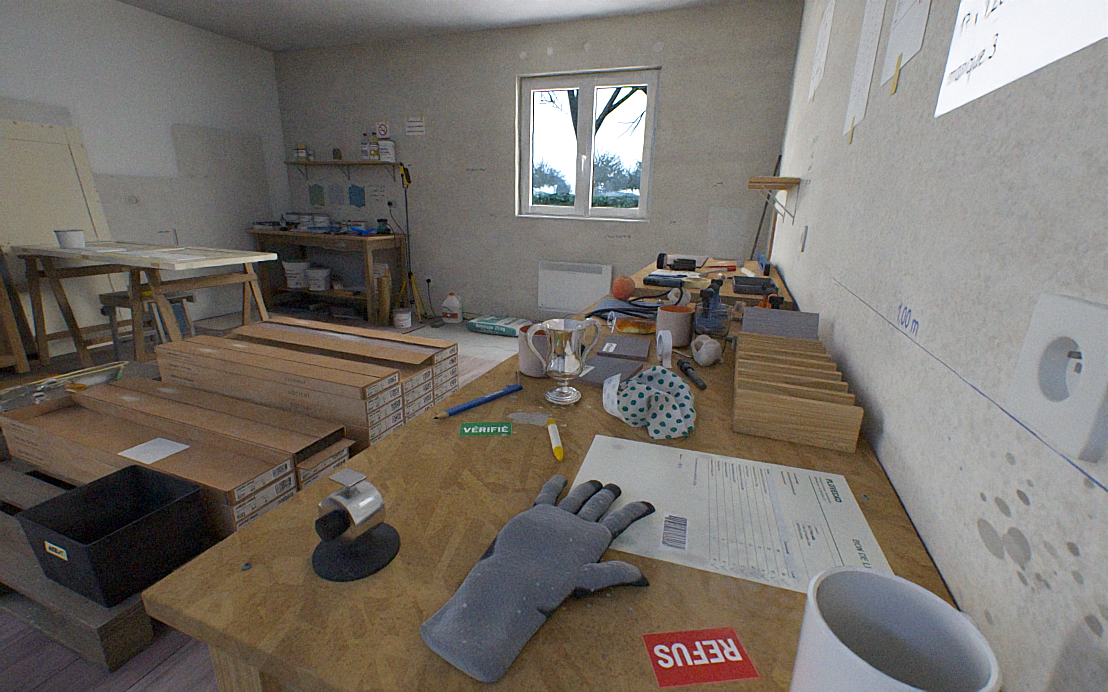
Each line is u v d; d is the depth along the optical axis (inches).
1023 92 15.09
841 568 11.01
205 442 67.29
